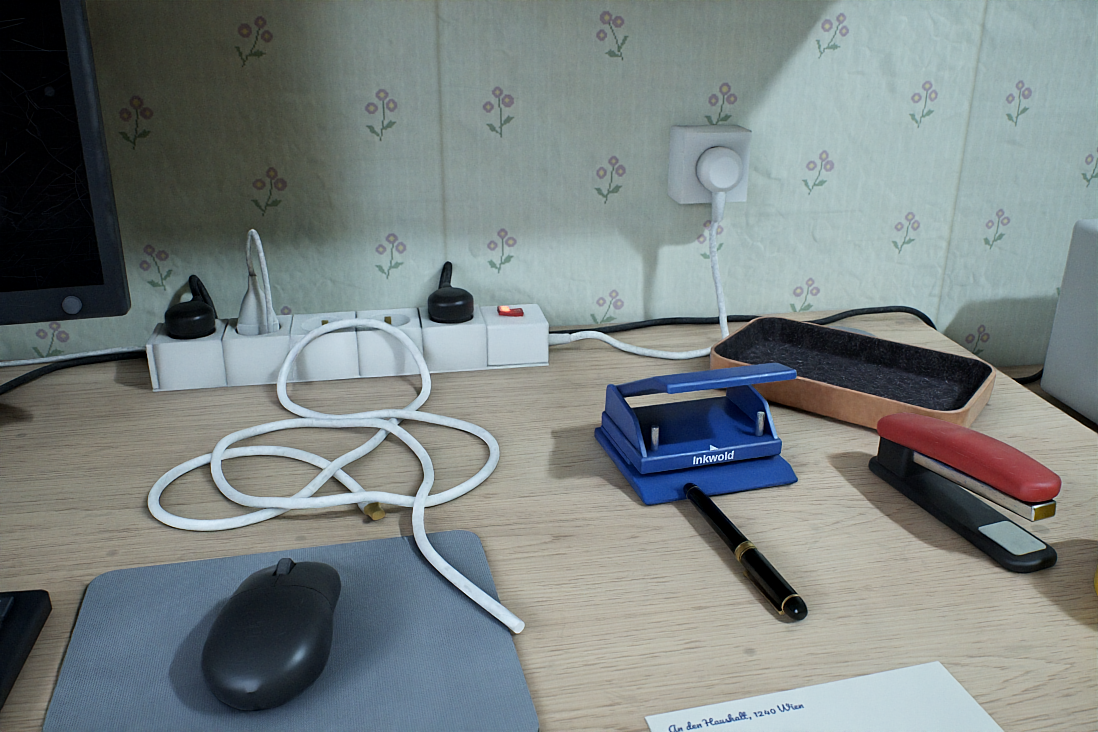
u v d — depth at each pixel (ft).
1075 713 1.527
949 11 3.026
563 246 3.101
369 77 2.800
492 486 2.207
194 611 1.753
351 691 1.561
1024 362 3.591
